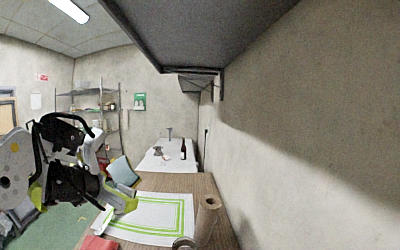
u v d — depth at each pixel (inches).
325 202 2.95
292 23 4.83
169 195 21.91
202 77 30.41
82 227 23.74
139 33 9.89
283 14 5.17
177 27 9.58
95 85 62.69
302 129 5.84
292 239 3.96
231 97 19.49
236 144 17.20
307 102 5.34
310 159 4.91
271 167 8.86
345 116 2.66
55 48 31.48
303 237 3.21
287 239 4.38
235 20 7.82
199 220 10.13
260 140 11.06
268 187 8.74
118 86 63.59
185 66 22.55
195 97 70.08
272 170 8.65
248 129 13.73
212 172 32.04
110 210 14.56
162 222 14.78
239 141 16.20
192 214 17.12
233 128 18.62
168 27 9.48
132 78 64.84
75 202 3.61
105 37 45.24
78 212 30.12
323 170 3.77
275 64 8.11
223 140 23.68
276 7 4.75
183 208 18.52
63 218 21.58
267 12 5.67
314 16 2.79
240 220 12.49
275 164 8.38
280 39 6.71
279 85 8.03
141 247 9.48
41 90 31.10
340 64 2.45
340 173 2.60
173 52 15.92
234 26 8.78
